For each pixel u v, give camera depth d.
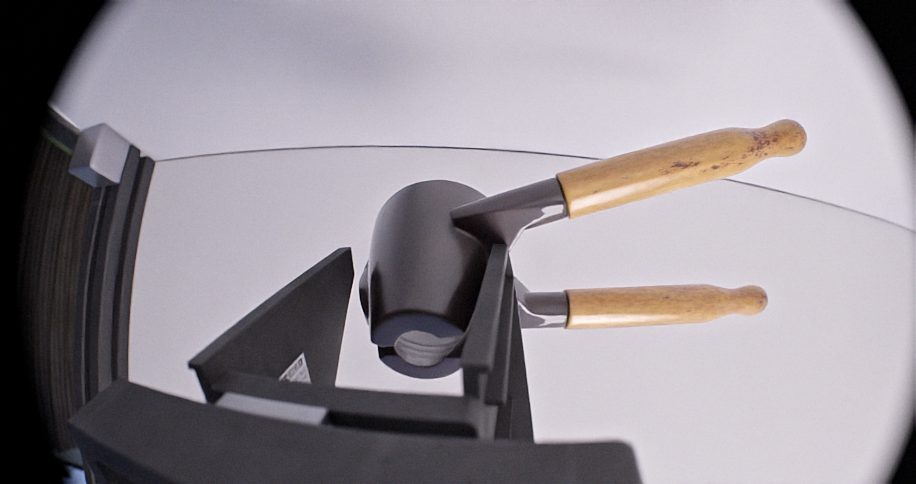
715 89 0.189
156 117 0.204
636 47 0.168
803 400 0.280
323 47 0.171
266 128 0.245
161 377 0.240
